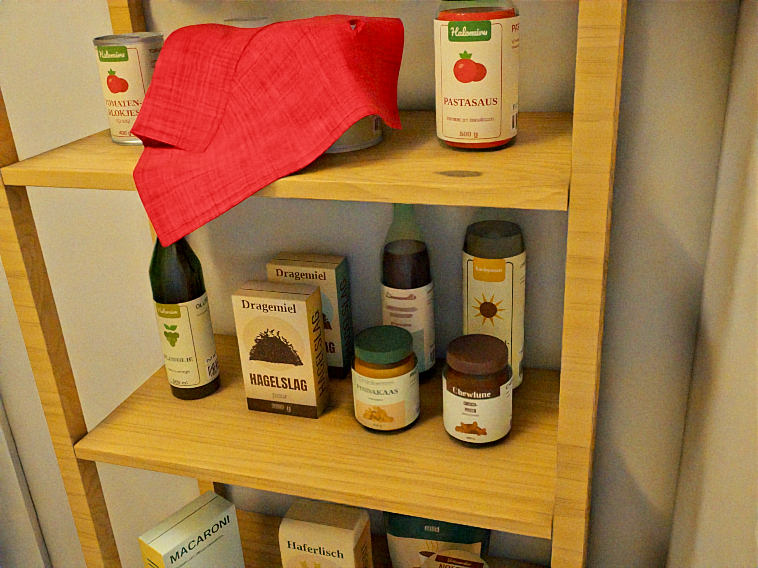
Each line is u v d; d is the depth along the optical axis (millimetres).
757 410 517
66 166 756
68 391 889
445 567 1007
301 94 703
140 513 1382
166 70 763
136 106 812
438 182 637
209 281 1121
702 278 899
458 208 956
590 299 631
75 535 1467
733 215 698
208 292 1130
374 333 888
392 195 647
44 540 1503
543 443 858
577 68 561
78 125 1079
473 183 629
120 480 1362
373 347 857
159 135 768
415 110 922
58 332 866
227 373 1040
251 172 684
